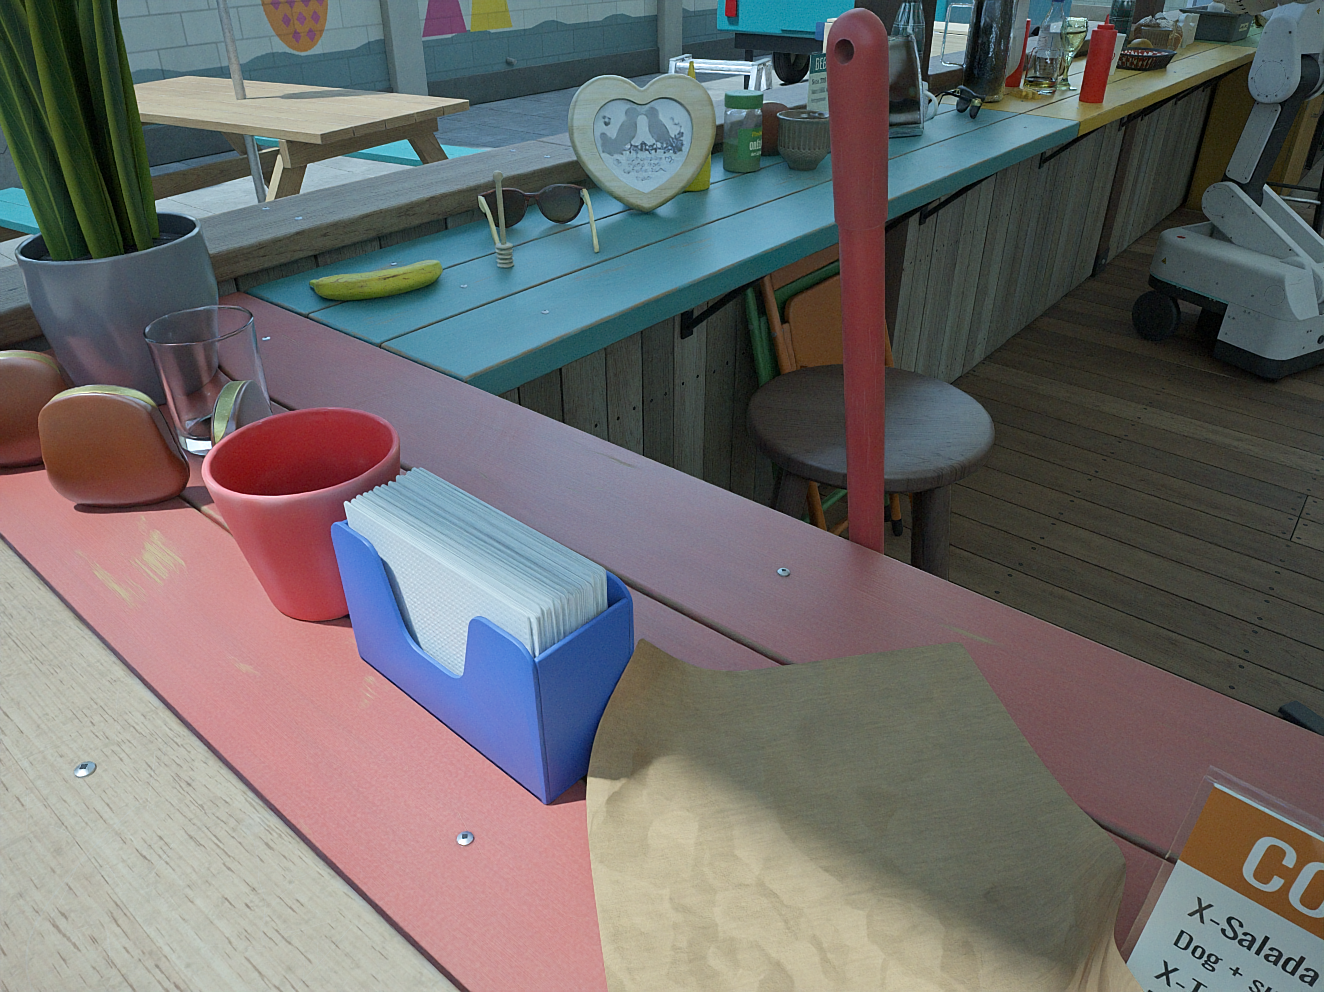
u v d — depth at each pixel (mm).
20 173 712
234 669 510
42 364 669
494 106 7673
